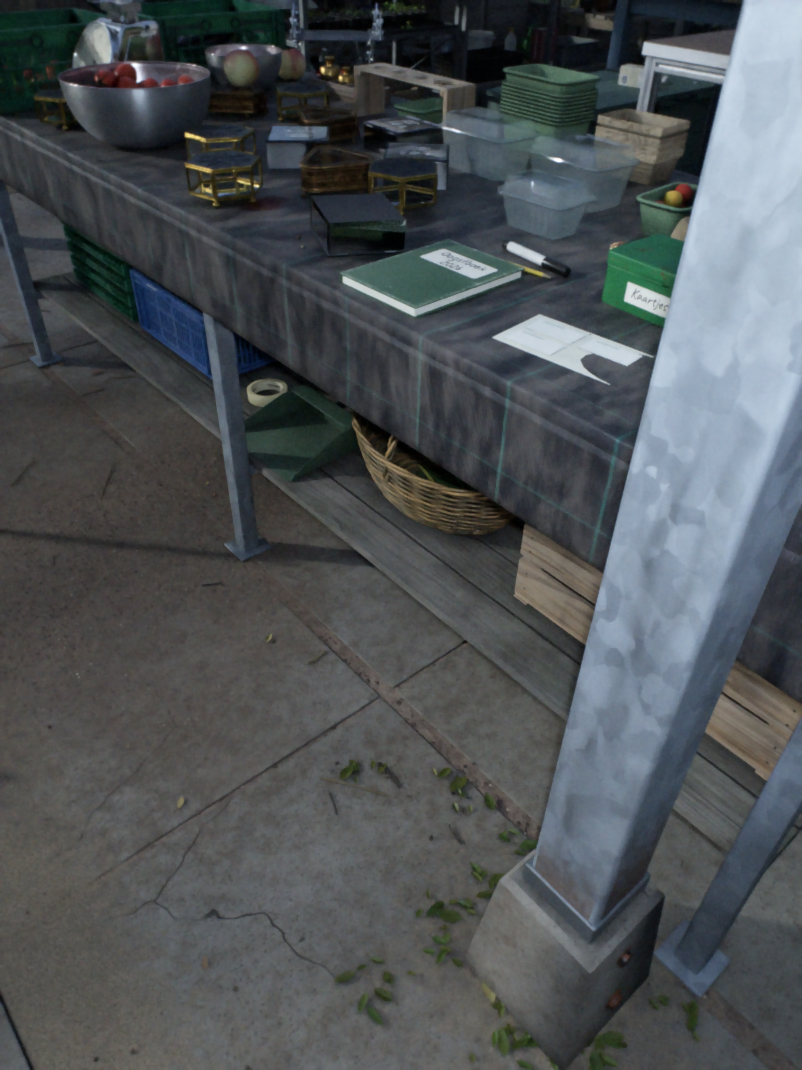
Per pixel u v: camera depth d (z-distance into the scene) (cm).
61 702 152.4
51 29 185.3
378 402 112.7
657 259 102.5
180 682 156.8
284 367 205.6
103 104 153.7
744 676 108.1
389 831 133.0
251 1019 110.8
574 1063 107.3
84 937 118.9
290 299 119.7
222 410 163.5
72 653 162.0
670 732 70.6
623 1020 111.4
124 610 171.7
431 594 141.1
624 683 71.6
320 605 174.2
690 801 110.1
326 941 119.1
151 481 208.4
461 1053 108.0
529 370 93.3
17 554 185.2
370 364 110.6
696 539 58.8
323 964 116.6
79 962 116.1
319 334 117.6
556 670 128.0
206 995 113.0
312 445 177.2
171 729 148.2
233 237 125.6
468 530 150.2
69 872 126.6
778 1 40.9
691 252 50.0
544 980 101.8
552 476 91.6
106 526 193.7
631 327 102.9
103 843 130.5
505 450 96.1
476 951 113.3
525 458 93.9
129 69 170.8
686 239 50.1
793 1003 113.6
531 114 161.2
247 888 125.1
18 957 116.5
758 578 64.1
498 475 98.9
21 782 139.0
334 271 115.7
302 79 226.1
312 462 168.6
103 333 219.1
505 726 150.0
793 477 56.8
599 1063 107.0
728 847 105.5
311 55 607.6
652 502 60.6
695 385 53.7
